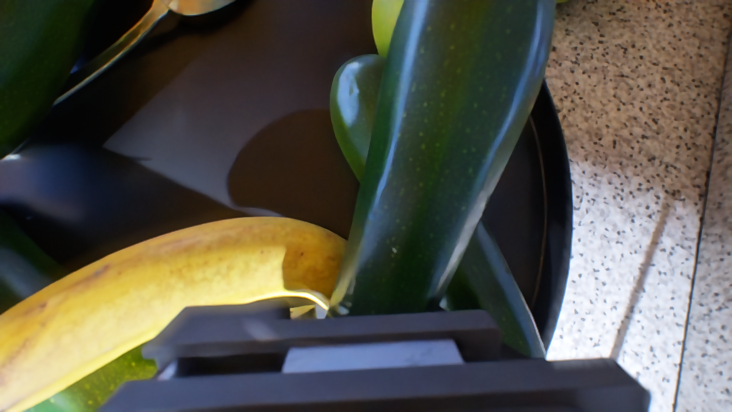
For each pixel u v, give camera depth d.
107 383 0.106
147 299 0.096
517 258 0.167
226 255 0.109
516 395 0.052
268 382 0.056
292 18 0.195
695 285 0.168
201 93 0.181
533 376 0.055
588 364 0.057
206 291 0.105
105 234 0.161
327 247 0.130
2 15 0.137
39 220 0.161
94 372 0.107
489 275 0.119
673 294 0.169
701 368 0.151
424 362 0.063
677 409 0.153
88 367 0.092
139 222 0.163
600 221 0.177
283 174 0.172
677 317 0.166
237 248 0.112
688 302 0.168
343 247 0.136
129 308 0.094
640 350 0.162
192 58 0.186
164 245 0.106
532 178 0.178
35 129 0.159
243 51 0.188
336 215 0.168
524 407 0.053
